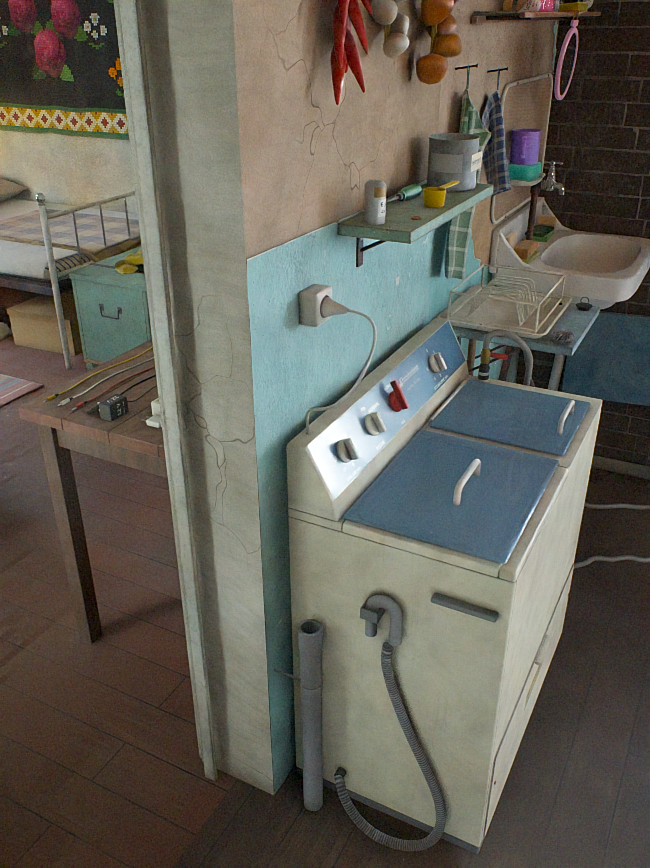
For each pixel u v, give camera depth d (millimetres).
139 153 1206
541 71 2526
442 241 2033
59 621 2351
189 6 1101
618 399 2965
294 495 1479
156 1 1121
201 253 1270
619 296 2327
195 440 1455
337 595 1537
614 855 1687
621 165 2677
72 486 2049
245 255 1232
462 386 1962
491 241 2439
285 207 1311
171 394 1390
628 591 2456
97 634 2277
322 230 1438
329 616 1572
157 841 1723
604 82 2598
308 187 1365
